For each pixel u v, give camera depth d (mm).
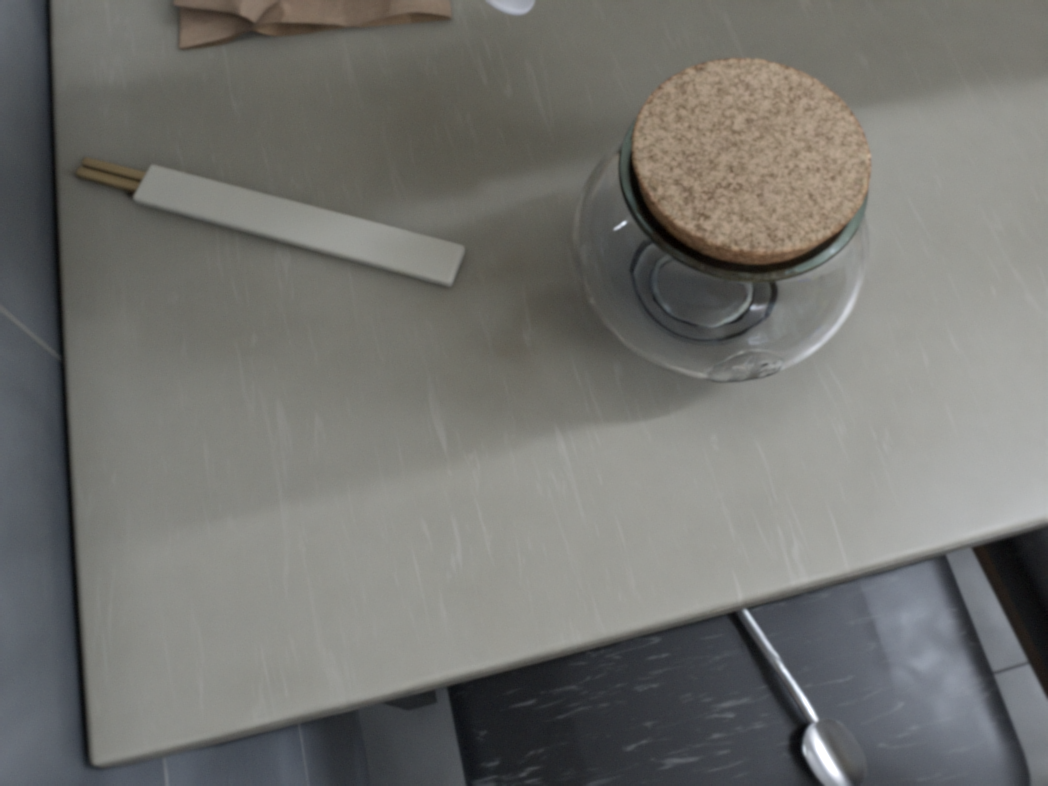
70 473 444
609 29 537
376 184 495
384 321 462
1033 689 1089
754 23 538
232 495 427
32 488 401
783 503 424
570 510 423
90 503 426
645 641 673
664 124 363
